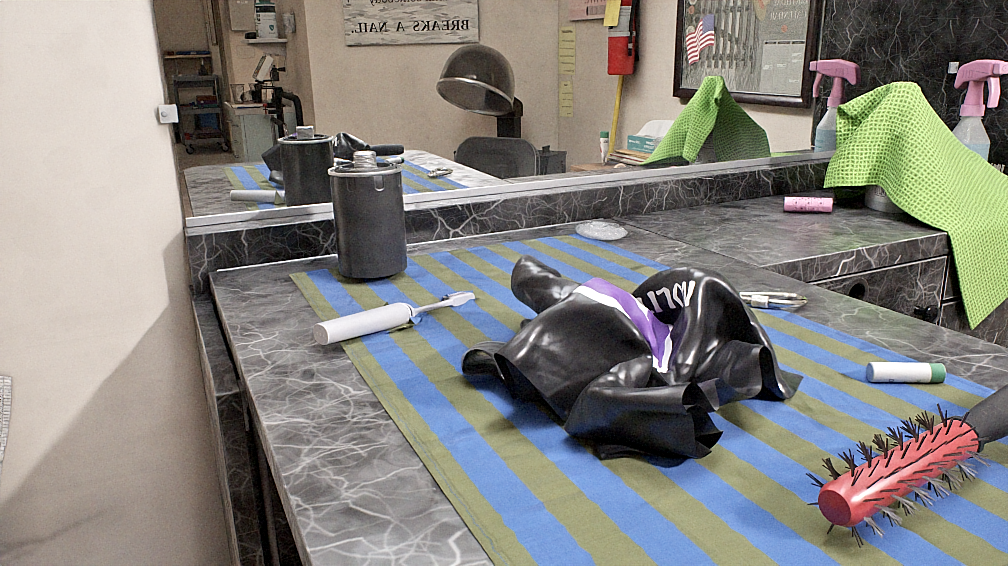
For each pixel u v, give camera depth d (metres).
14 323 0.856
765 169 1.208
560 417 0.501
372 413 0.517
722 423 0.487
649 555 0.362
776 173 1.220
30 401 0.883
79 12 0.809
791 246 0.915
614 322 0.474
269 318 0.713
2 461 0.879
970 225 0.978
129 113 0.853
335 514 0.403
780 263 0.849
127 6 0.826
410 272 0.849
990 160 1.356
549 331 0.480
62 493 0.923
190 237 0.861
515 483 0.426
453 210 0.993
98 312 0.890
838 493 0.354
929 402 0.507
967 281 0.992
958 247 0.969
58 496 0.922
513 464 0.446
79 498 0.933
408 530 0.388
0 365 0.860
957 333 0.628
